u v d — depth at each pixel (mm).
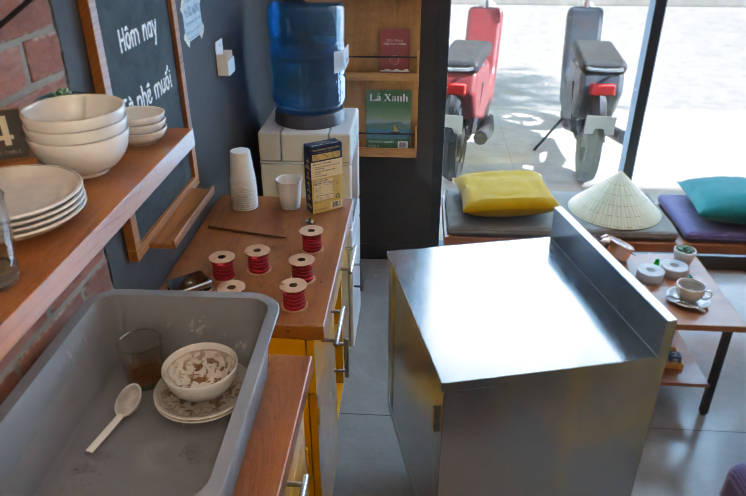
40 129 839
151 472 1042
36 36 1083
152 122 1001
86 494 1004
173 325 1247
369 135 3124
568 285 1803
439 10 2882
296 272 1628
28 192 796
